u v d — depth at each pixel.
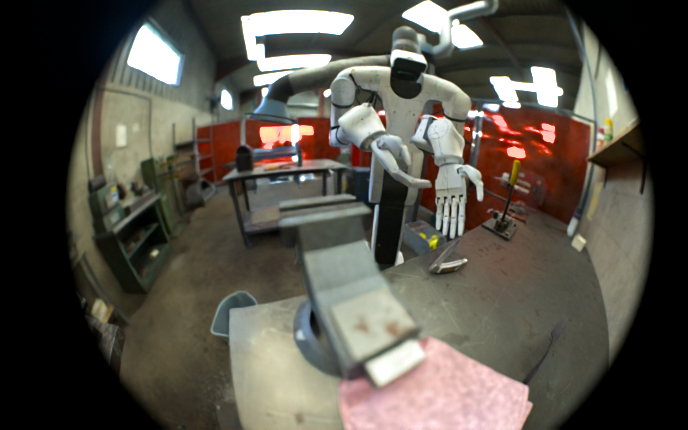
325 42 3.912
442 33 0.919
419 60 0.389
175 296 0.770
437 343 0.152
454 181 0.344
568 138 1.779
